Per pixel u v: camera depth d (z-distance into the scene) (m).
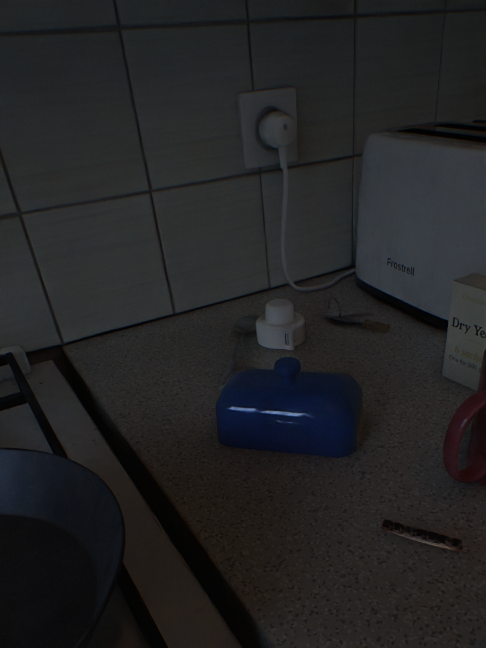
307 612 0.355
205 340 0.692
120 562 0.289
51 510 0.375
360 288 0.806
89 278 0.679
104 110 0.601
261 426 0.483
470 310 0.525
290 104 0.692
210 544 0.408
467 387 0.567
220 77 0.645
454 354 0.562
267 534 0.413
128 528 0.437
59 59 0.560
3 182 0.586
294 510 0.433
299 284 0.833
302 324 0.659
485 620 0.343
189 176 0.681
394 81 0.759
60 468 0.369
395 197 0.664
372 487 0.449
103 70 0.583
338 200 0.805
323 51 0.691
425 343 0.652
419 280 0.674
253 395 0.479
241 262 0.773
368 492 0.445
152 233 0.691
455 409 0.535
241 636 0.413
